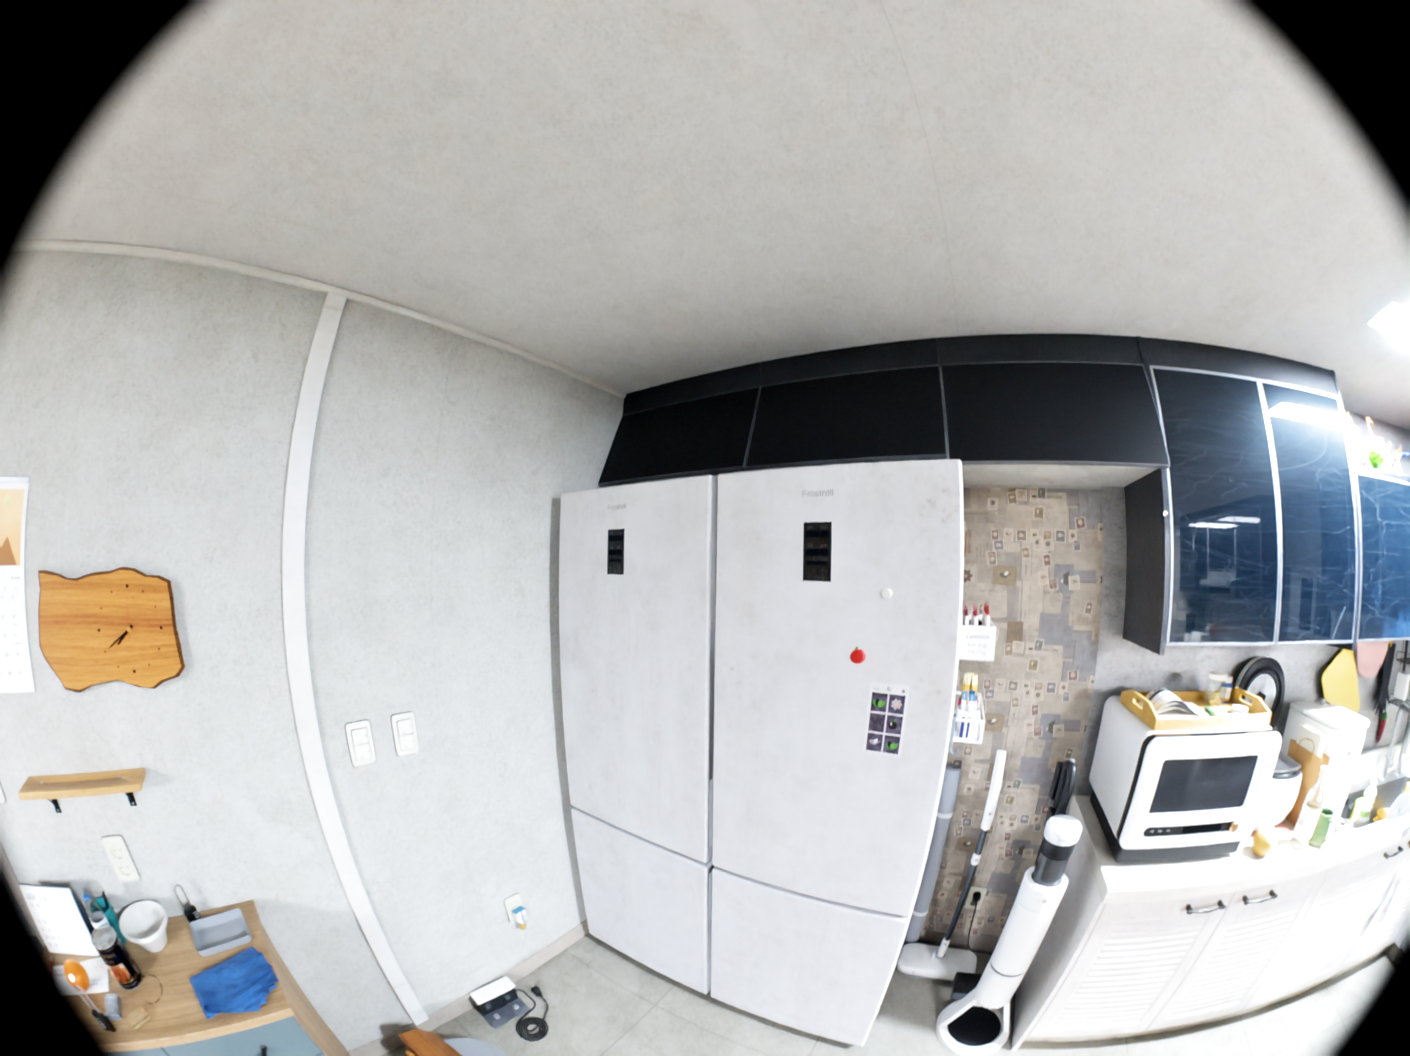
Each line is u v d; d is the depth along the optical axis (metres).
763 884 1.083
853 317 1.103
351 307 0.773
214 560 0.556
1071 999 0.648
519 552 1.364
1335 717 0.395
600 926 1.437
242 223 0.348
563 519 1.433
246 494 0.620
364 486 0.900
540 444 1.413
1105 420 0.871
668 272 0.926
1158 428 0.783
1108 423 0.866
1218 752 0.603
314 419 0.740
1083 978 0.649
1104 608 1.165
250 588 0.640
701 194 0.654
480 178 0.529
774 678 1.062
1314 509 0.488
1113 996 0.569
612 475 1.635
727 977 1.136
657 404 1.669
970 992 0.927
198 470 0.500
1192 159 0.210
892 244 0.759
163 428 0.398
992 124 0.371
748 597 1.095
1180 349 0.736
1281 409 0.536
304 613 0.753
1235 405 0.648
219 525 0.563
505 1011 0.984
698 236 0.789
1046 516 1.275
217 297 0.434
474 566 1.218
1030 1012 0.747
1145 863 0.694
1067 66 0.196
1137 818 0.719
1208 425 0.715
